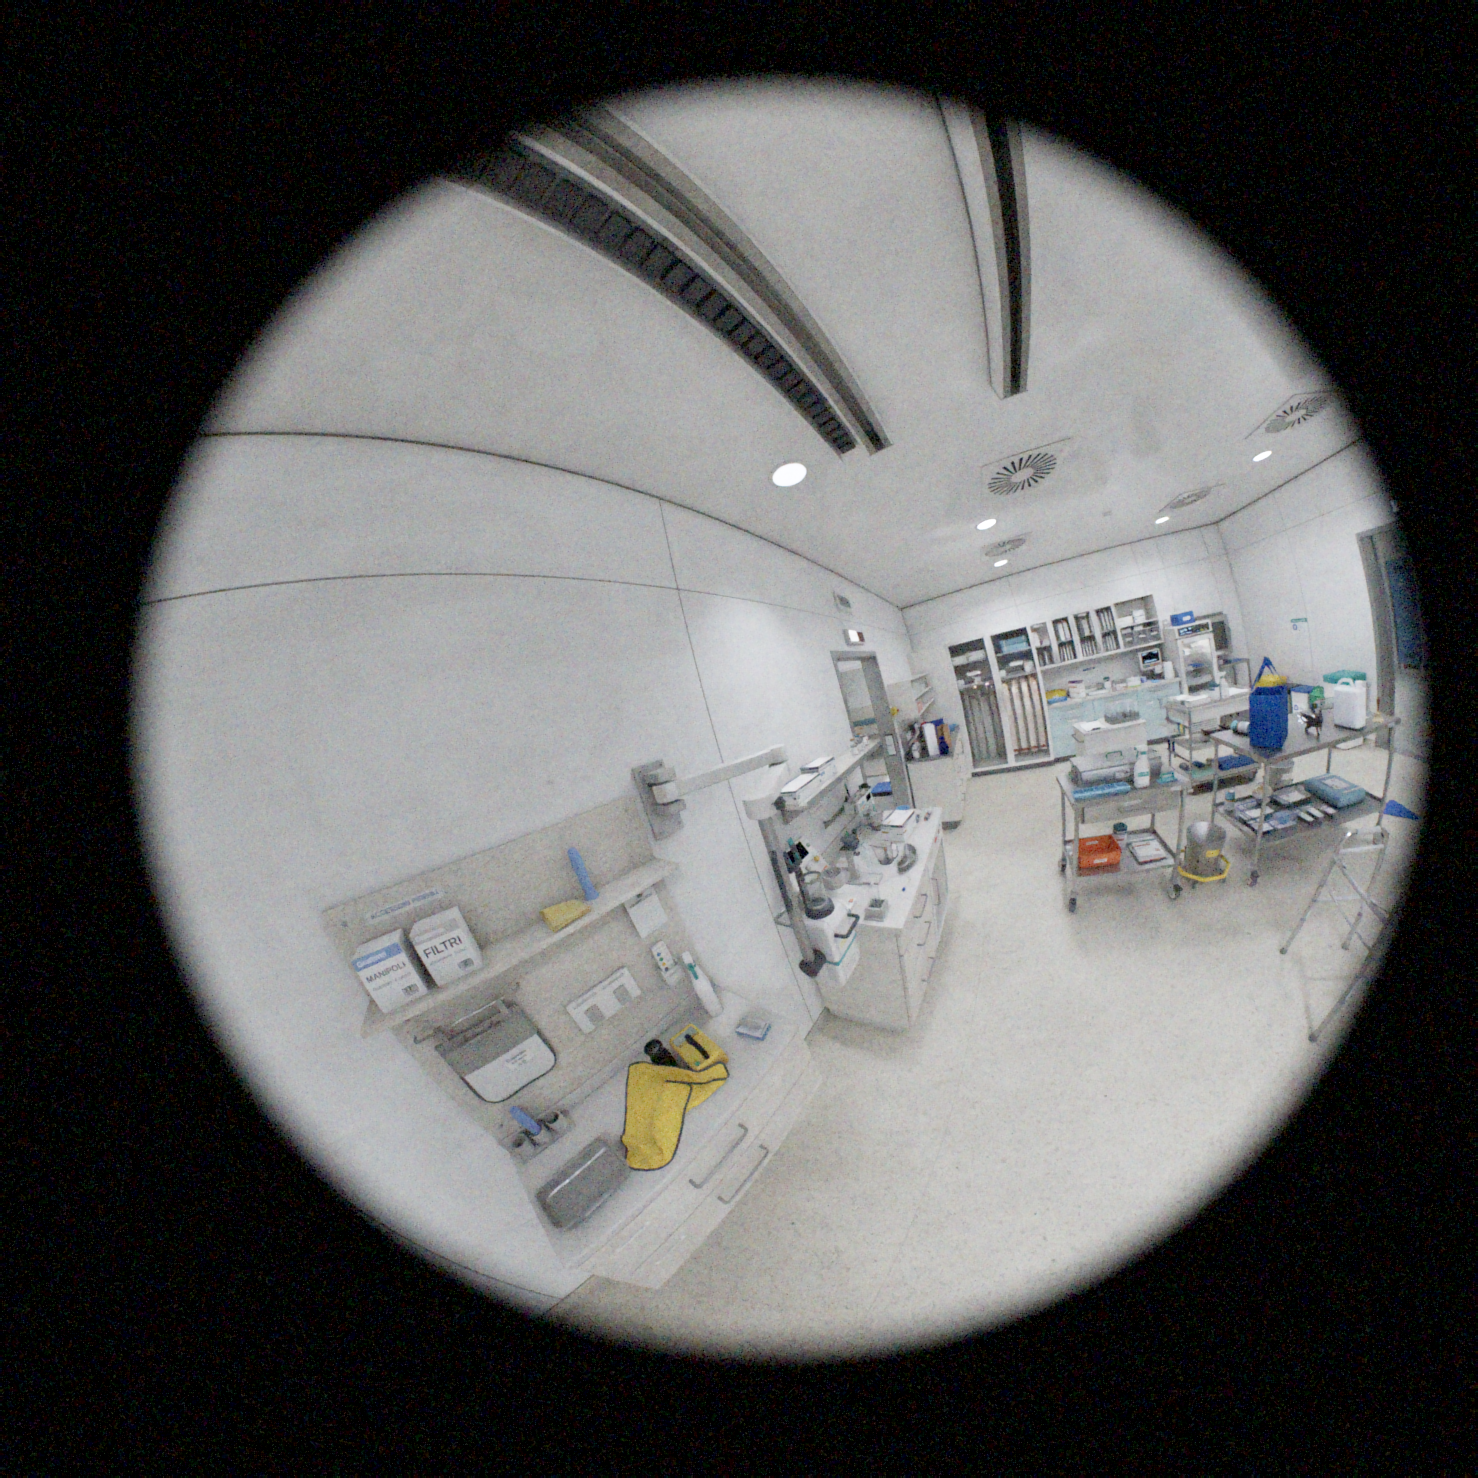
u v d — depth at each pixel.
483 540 0.636
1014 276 0.288
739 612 1.557
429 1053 0.265
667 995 0.813
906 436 1.113
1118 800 1.272
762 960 1.201
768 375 0.715
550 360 0.438
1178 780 1.061
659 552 1.194
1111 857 1.379
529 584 0.756
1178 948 0.756
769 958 1.237
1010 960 1.363
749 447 1.066
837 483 1.449
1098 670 3.534
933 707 4.594
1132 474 1.246
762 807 0.758
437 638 0.539
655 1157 0.321
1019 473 1.409
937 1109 0.713
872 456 1.250
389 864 0.374
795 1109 0.616
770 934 1.279
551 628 0.806
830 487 1.477
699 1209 0.263
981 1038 0.977
